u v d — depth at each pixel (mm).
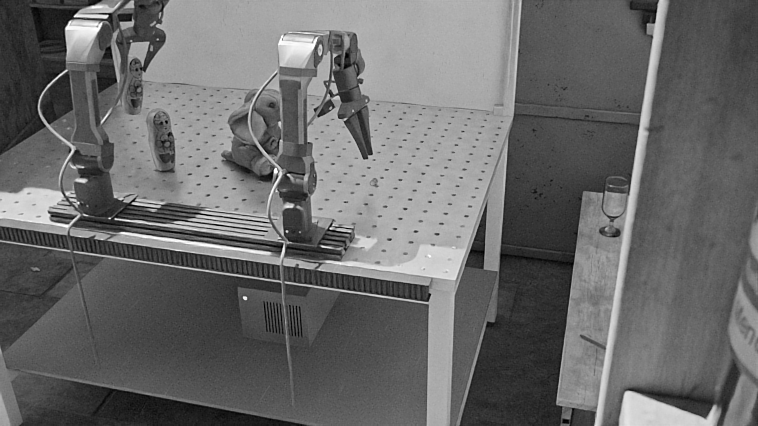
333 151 2314
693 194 345
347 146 2343
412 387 2259
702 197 344
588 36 2791
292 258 1825
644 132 339
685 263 361
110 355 2400
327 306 2544
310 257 1823
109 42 1877
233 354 2396
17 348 2435
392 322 2521
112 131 2463
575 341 2099
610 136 2939
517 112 2977
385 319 2535
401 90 2615
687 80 323
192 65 2771
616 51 2790
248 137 2130
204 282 2729
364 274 1765
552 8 2778
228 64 2735
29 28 3826
